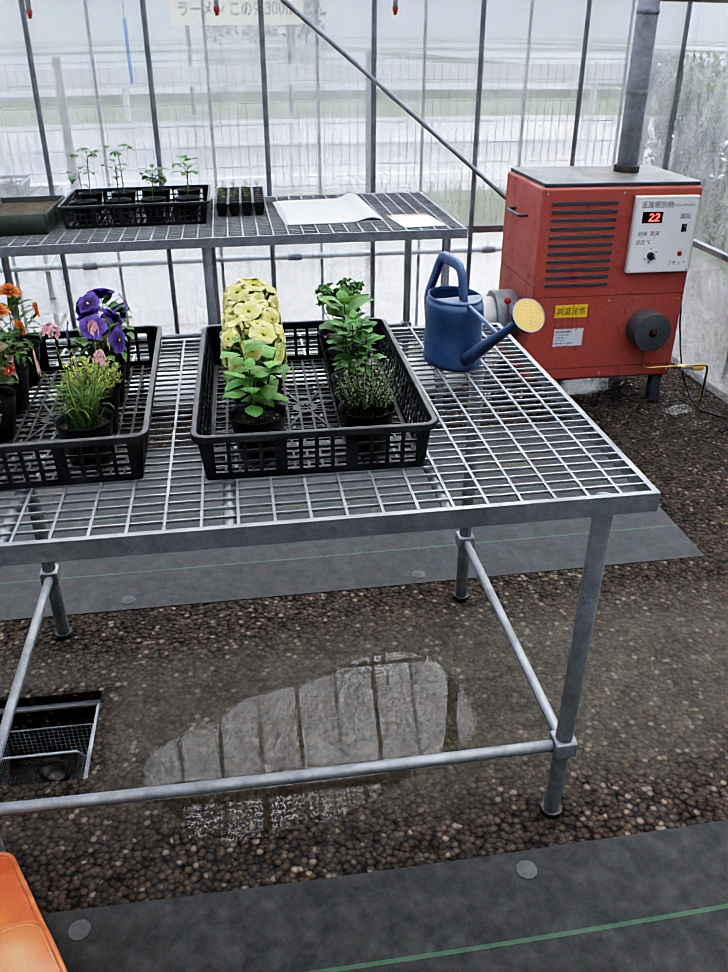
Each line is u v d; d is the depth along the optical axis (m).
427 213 3.006
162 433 3.092
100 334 1.376
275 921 1.391
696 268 5.238
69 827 1.559
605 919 1.390
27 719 1.898
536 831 1.551
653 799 1.614
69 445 1.168
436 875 1.468
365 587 2.236
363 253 3.644
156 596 2.201
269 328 1.295
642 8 2.825
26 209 2.856
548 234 2.936
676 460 2.892
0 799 1.615
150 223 2.827
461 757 1.466
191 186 3.110
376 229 2.763
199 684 1.907
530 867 1.479
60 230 2.792
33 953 1.181
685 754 1.714
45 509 2.600
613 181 2.904
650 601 2.179
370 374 1.338
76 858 1.499
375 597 2.199
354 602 2.181
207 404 1.397
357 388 1.287
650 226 2.951
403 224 2.820
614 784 1.648
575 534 2.466
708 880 1.452
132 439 1.180
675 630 2.072
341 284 1.567
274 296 1.512
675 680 1.912
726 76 5.317
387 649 2.015
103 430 1.220
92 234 2.722
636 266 3.018
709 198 5.518
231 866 1.487
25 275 5.117
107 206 2.763
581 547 2.404
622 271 3.047
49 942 1.197
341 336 1.318
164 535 1.101
